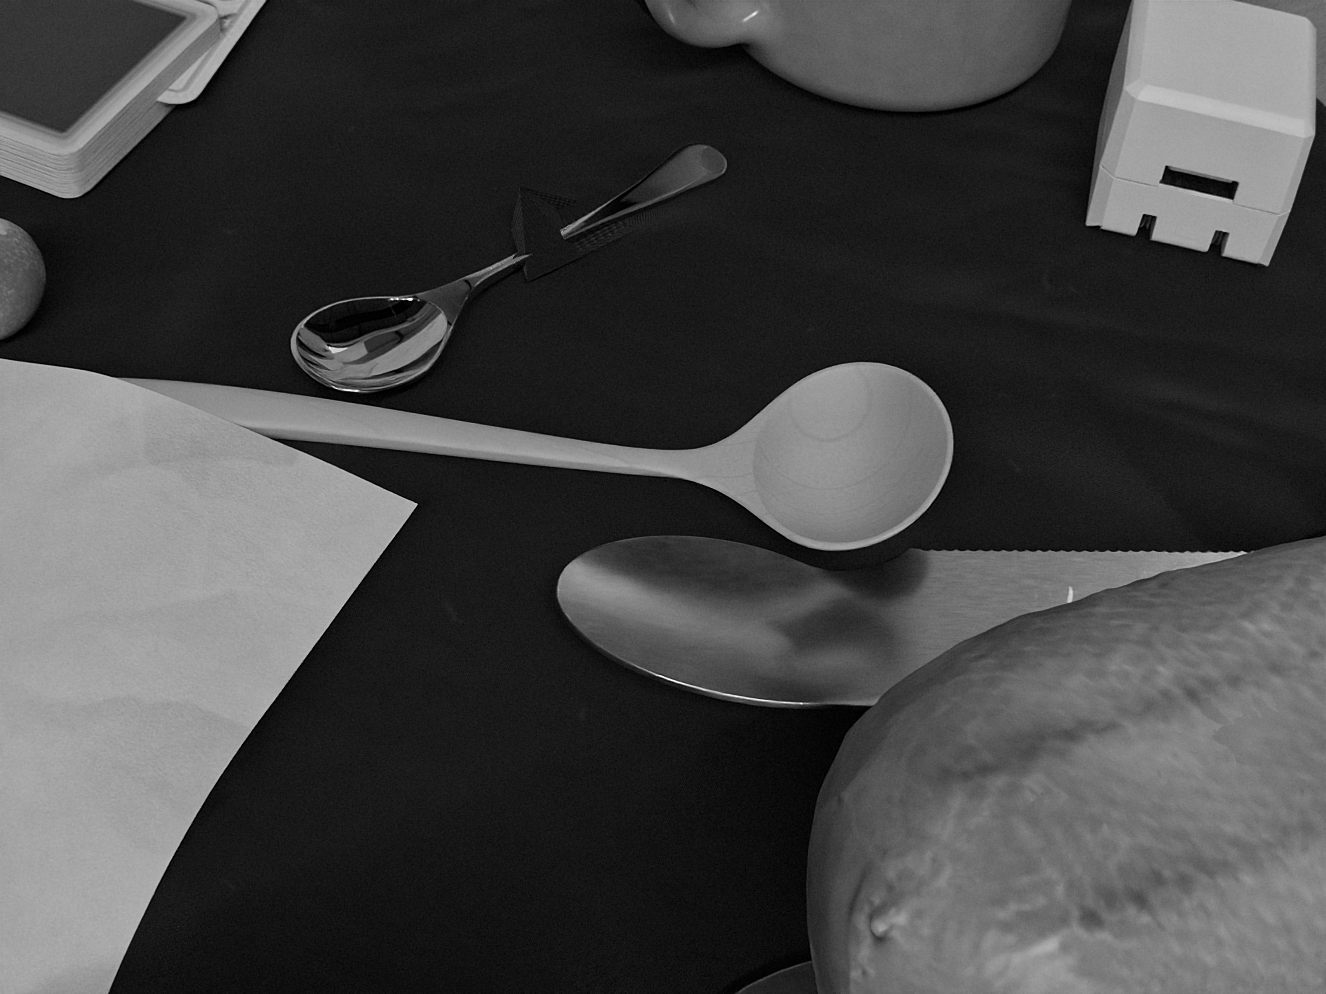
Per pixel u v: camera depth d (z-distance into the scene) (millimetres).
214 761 355
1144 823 272
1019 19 471
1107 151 455
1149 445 434
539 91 490
